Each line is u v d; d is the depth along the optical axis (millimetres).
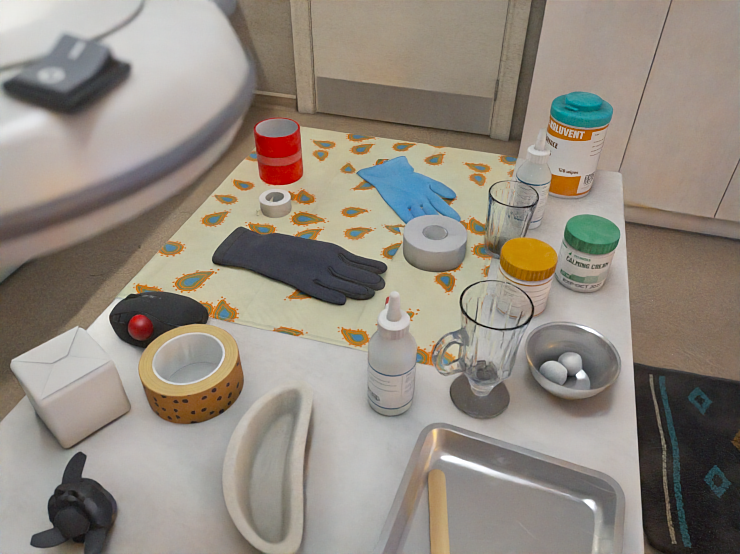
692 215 2311
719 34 1870
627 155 2187
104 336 784
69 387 614
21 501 605
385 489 619
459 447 647
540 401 709
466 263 908
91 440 662
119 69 165
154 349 700
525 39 2648
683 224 2344
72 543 573
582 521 593
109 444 658
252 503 601
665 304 2034
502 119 2886
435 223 922
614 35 1955
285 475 615
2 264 160
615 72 2024
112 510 579
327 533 583
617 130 2141
